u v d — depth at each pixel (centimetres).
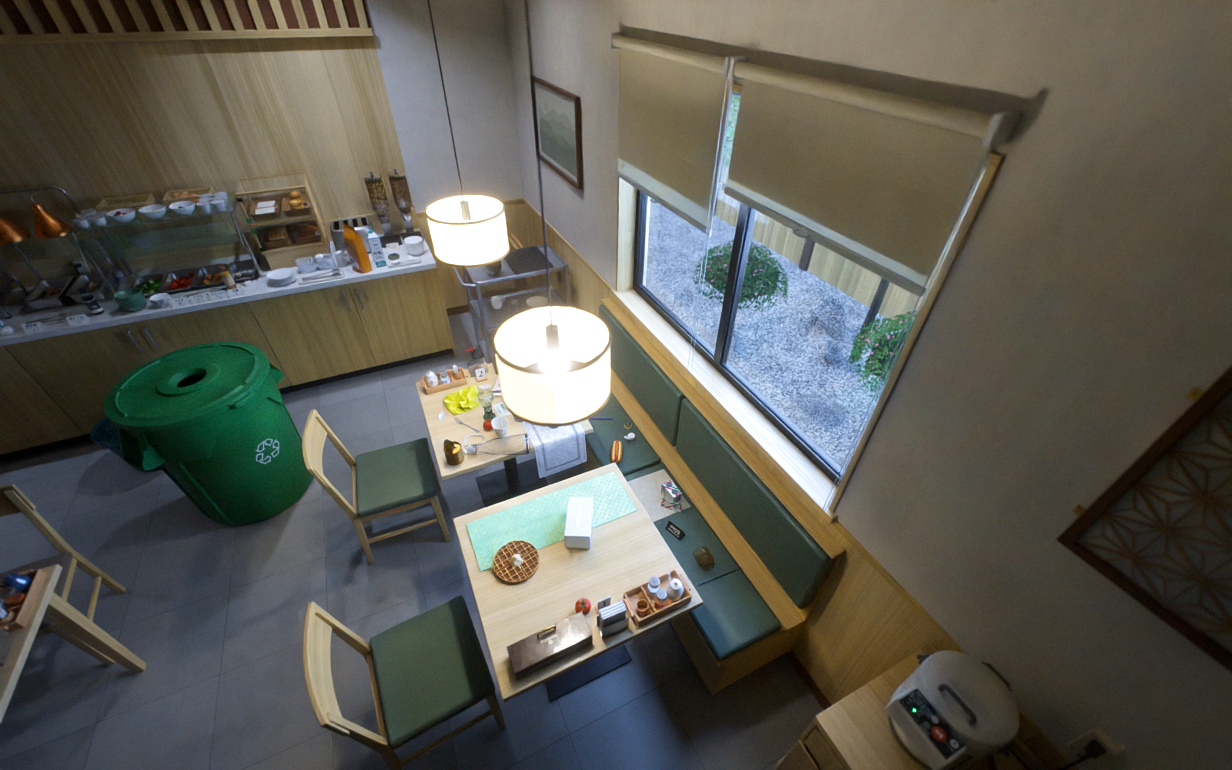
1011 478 119.9
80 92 286.7
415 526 267.7
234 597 255.7
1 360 286.7
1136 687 107.8
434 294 375.9
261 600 254.7
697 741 210.5
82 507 296.7
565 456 253.4
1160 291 87.8
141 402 241.2
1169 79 80.3
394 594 258.2
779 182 158.8
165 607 251.2
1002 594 130.0
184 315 313.2
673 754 206.9
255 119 326.5
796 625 210.7
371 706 218.8
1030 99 97.1
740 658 202.9
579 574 190.3
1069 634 117.4
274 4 296.3
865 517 167.0
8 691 157.9
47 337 288.0
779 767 173.5
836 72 132.9
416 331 387.1
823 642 207.6
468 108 375.6
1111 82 86.4
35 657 232.3
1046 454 111.5
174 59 295.2
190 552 275.0
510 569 190.0
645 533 204.6
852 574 180.2
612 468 231.3
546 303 380.8
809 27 136.6
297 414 361.2
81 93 287.1
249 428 259.2
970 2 101.7
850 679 197.8
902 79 118.0
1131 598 104.2
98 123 296.9
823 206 145.9
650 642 241.4
